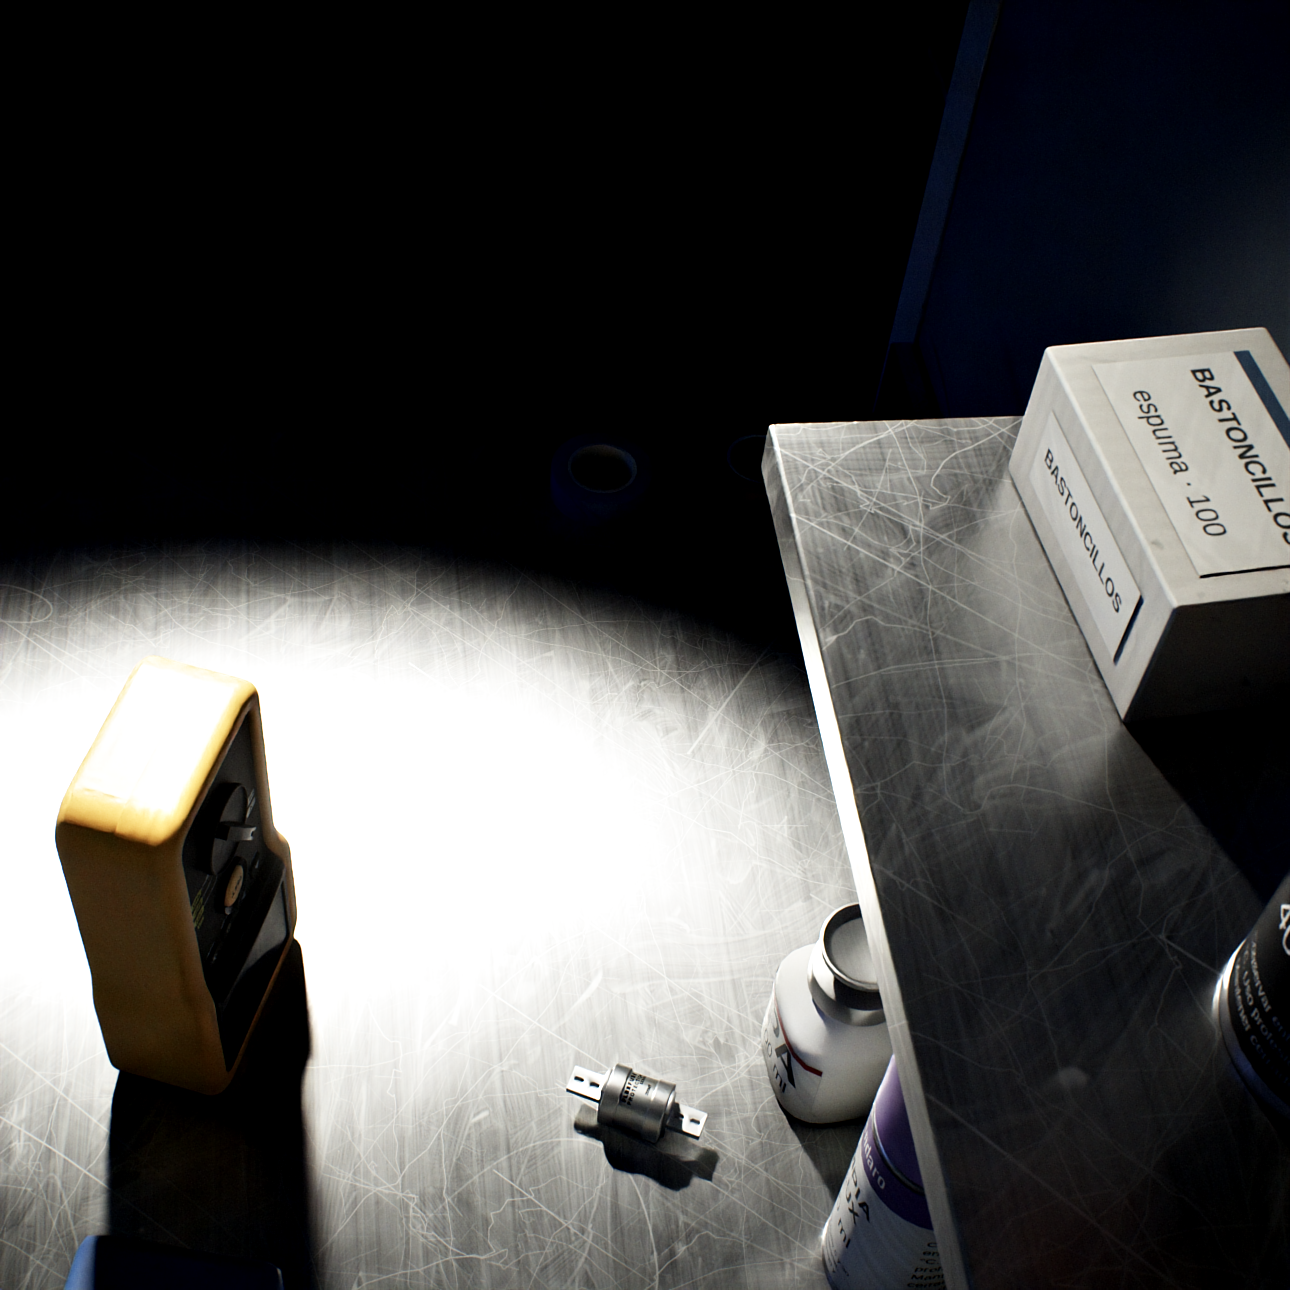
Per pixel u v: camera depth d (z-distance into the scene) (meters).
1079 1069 0.469
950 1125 0.456
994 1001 0.478
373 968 0.966
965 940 0.489
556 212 2.656
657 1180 0.908
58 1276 0.857
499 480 1.182
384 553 1.137
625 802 1.041
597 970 0.976
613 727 1.072
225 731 0.793
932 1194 0.458
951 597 0.561
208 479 1.163
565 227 2.710
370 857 1.006
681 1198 0.904
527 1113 0.924
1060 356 0.555
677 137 2.447
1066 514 0.555
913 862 0.502
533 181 2.612
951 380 1.141
